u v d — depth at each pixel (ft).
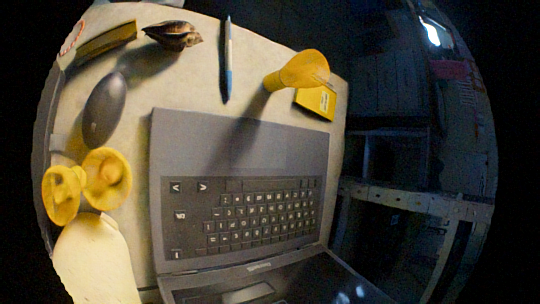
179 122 0.846
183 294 0.768
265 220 1.133
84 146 0.653
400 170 5.724
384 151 5.237
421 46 3.325
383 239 1.527
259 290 0.909
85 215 0.616
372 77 4.821
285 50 1.189
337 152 1.533
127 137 0.771
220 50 0.965
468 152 3.652
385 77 4.386
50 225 0.435
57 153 0.557
